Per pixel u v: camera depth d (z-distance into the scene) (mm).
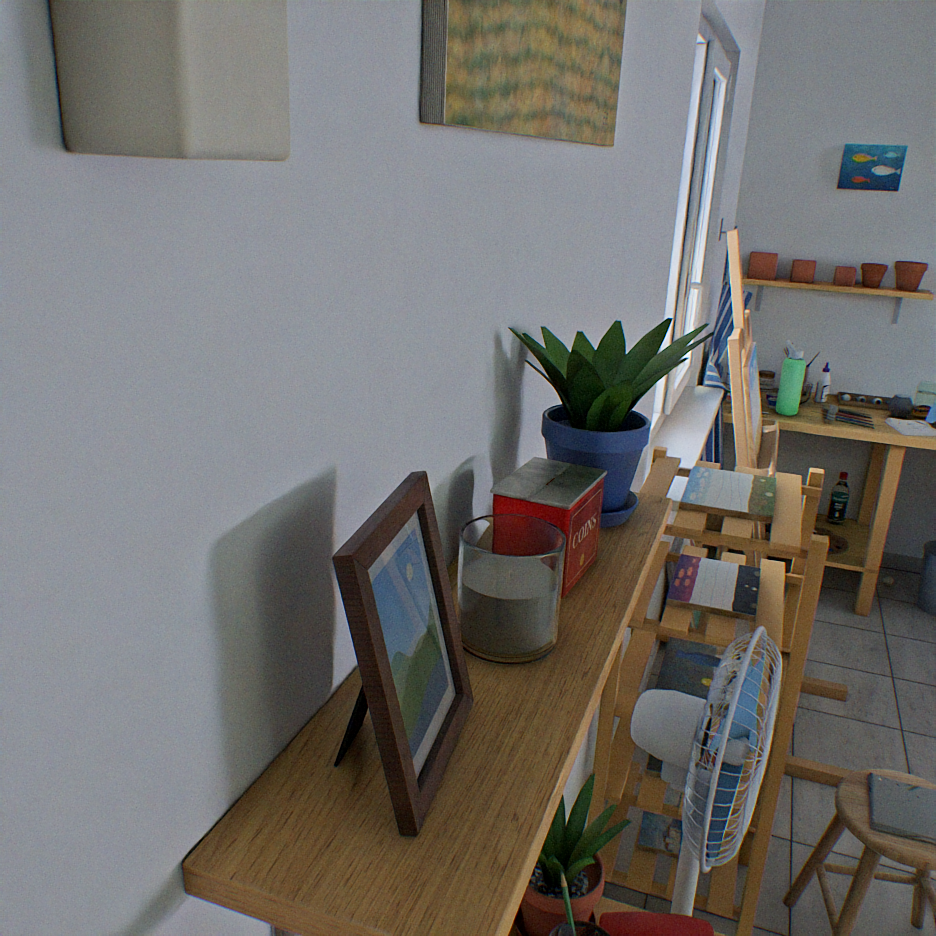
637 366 920
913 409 3672
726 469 4281
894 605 3791
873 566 3607
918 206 3667
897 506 4058
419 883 452
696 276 3054
